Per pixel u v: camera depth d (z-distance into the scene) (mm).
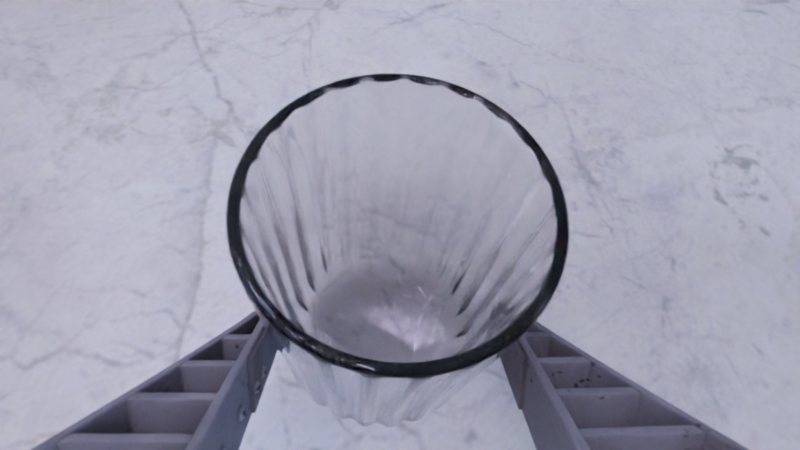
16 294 184
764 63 274
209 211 205
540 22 271
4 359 173
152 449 87
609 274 208
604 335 197
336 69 244
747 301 208
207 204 207
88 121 219
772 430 186
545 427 103
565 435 91
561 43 266
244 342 125
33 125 216
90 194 204
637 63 264
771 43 281
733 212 228
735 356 197
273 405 175
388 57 251
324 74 242
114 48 238
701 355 196
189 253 197
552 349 127
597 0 284
